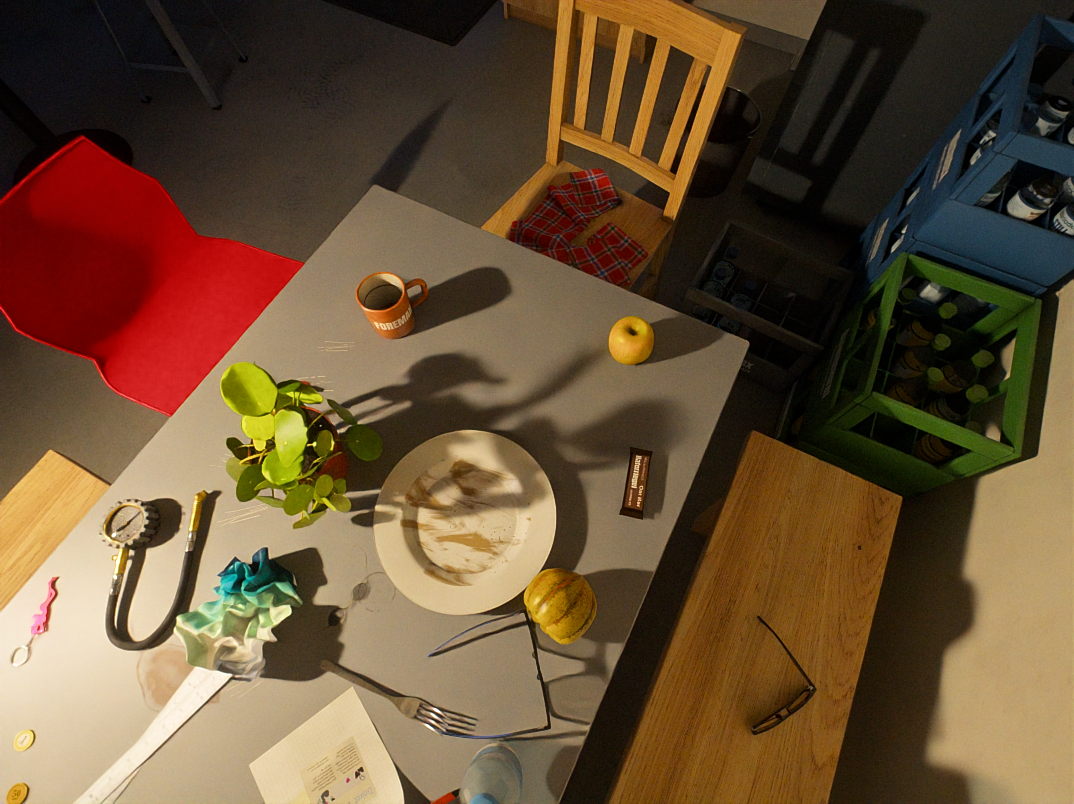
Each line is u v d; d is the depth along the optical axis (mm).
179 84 2319
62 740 698
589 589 720
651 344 888
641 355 890
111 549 798
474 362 929
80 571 785
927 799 931
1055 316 1194
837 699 975
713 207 2044
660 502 830
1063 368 1095
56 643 745
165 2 2558
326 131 2204
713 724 958
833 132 1658
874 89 1510
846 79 1522
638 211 1442
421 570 768
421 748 696
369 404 896
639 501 814
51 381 1731
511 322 963
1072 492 933
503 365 927
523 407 895
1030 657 865
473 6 2542
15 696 719
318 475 729
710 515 1367
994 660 929
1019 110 1006
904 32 1373
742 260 1941
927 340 1302
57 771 684
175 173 2106
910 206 1379
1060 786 731
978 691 932
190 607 765
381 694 711
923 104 1484
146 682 726
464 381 914
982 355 1184
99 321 1198
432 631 753
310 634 751
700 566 1070
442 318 966
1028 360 1117
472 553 791
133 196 1189
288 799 671
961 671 988
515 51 2418
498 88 2316
